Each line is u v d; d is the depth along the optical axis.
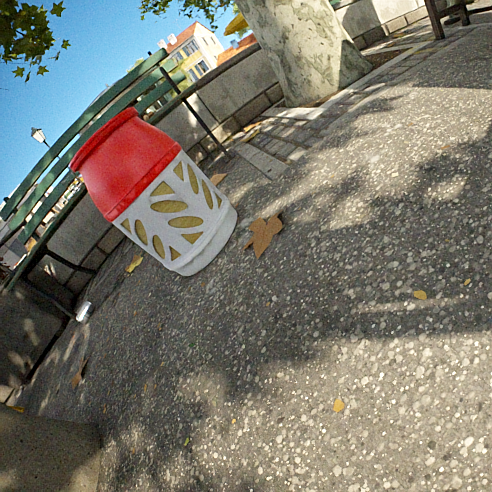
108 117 1.052
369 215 0.536
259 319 0.452
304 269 0.500
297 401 0.318
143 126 0.502
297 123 1.213
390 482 0.212
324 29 1.203
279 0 1.043
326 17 1.188
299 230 0.593
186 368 0.424
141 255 0.990
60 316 0.926
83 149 0.373
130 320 0.644
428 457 0.222
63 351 0.752
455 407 0.252
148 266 0.859
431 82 0.929
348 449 0.253
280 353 0.385
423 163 0.588
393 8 2.218
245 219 0.742
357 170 0.674
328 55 1.275
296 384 0.337
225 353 0.421
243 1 1.062
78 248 1.173
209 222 0.641
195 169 0.639
